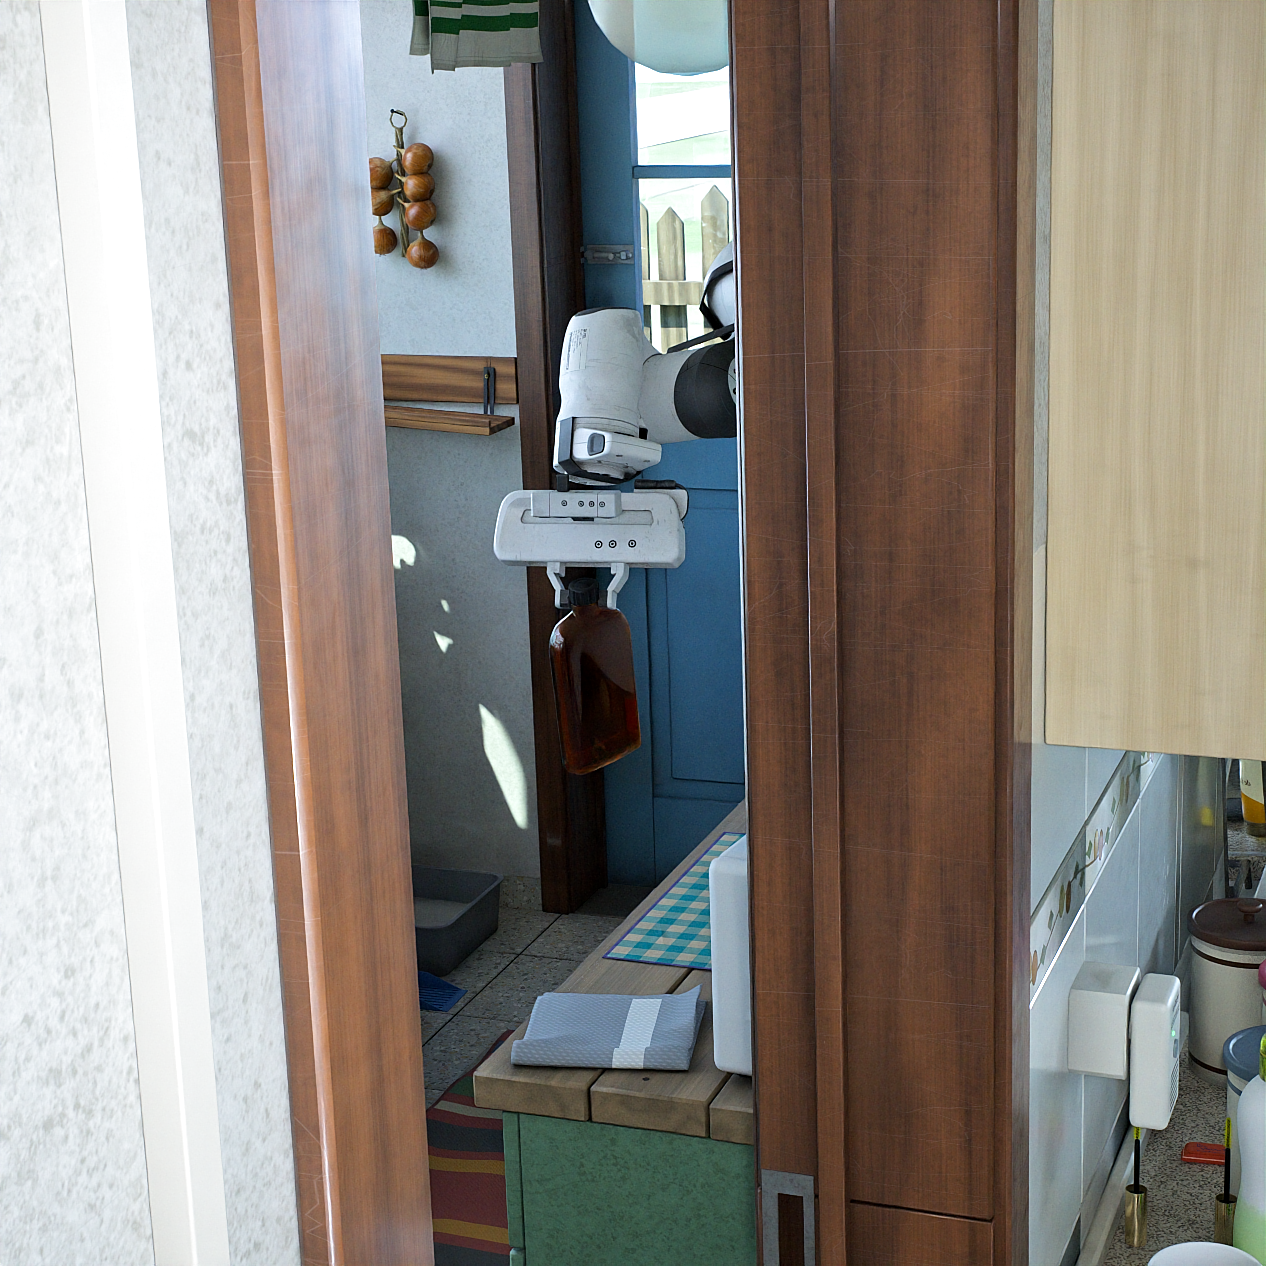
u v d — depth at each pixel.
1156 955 2.198
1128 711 1.614
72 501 0.545
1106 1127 1.984
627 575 2.564
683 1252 2.349
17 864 0.533
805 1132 1.576
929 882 1.503
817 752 1.493
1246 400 1.537
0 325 0.516
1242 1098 1.781
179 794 0.572
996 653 1.459
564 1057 2.374
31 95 0.522
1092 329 1.560
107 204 0.530
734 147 1.461
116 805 0.567
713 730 4.976
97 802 0.561
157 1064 0.581
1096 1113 1.932
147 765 0.561
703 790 5.025
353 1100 0.662
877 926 1.522
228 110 0.586
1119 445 1.572
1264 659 1.574
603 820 5.096
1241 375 1.534
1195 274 1.529
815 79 1.390
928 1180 1.554
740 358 1.463
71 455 0.543
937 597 1.455
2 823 0.527
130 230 0.539
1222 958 2.169
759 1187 1.601
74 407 0.543
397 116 4.709
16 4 0.515
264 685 0.623
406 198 4.745
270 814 0.633
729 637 4.913
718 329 2.666
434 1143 4.019
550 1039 2.404
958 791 1.481
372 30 4.683
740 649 4.911
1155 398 1.557
